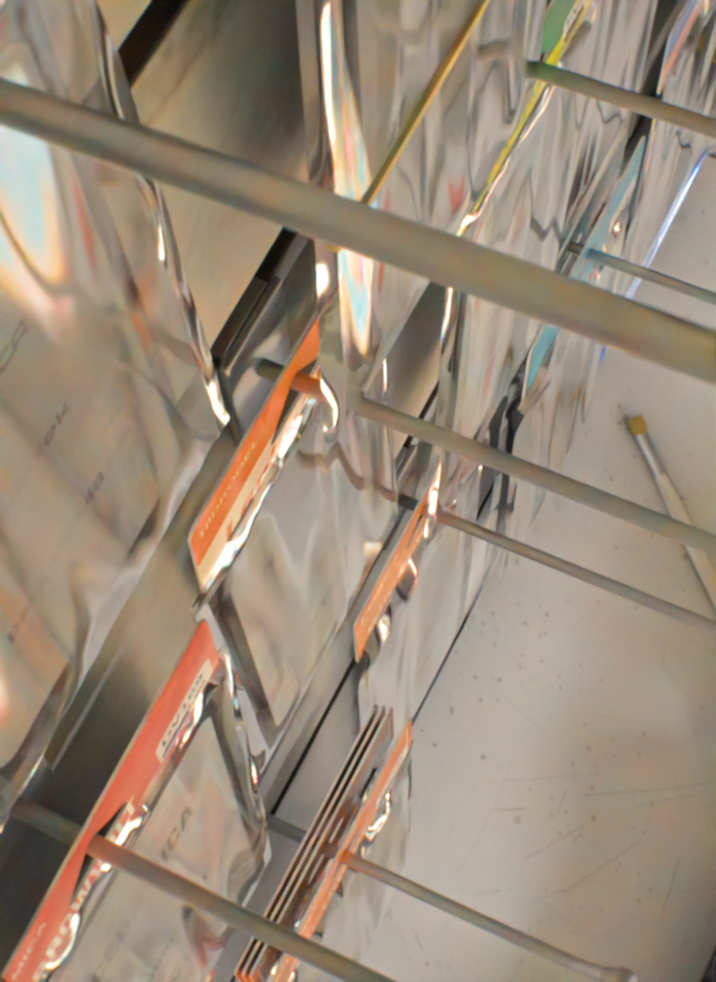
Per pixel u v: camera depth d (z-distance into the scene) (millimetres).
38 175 221
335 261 411
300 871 545
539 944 529
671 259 963
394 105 294
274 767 607
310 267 395
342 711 685
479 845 858
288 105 336
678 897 847
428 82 306
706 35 727
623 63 578
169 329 329
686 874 851
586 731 876
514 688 884
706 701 880
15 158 213
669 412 933
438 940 842
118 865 343
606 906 846
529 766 870
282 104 332
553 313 143
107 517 300
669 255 964
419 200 336
